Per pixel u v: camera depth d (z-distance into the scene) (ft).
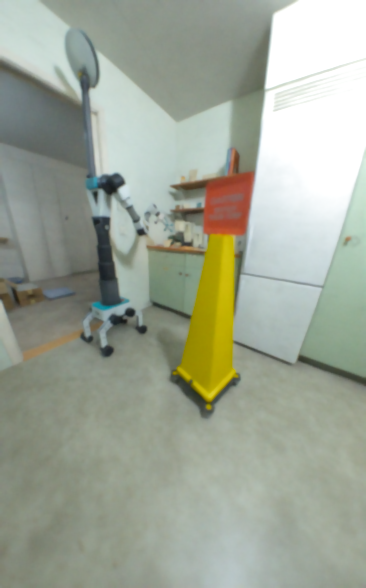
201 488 2.060
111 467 2.219
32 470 2.095
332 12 2.359
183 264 5.846
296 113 2.909
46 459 2.230
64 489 1.955
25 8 2.559
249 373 4.038
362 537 1.605
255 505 1.909
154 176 6.160
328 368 4.157
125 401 3.199
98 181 3.470
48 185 9.937
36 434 2.521
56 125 6.626
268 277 4.056
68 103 3.726
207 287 2.698
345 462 2.315
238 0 2.643
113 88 4.217
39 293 7.392
